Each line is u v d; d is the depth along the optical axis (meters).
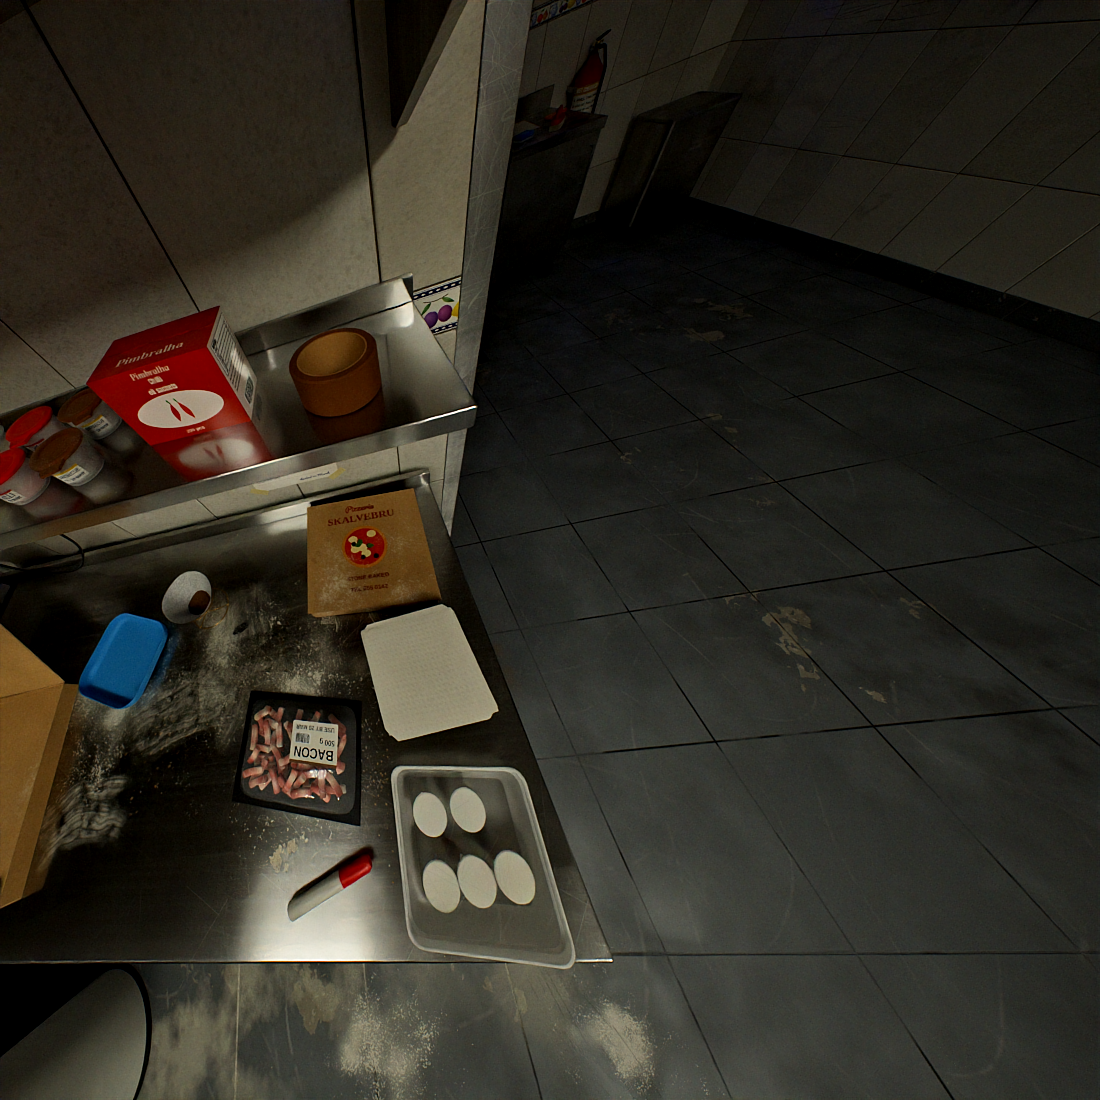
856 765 0.896
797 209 1.968
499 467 1.722
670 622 1.175
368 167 0.340
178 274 0.401
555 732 1.095
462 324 0.489
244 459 0.354
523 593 1.356
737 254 2.129
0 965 1.143
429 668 0.489
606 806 0.976
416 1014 0.864
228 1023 0.940
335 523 0.719
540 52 2.036
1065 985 0.675
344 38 0.273
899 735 0.905
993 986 0.693
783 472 1.346
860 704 0.953
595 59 2.007
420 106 0.308
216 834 0.506
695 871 0.871
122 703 0.659
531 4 0.268
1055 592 0.972
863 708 0.948
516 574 1.405
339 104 0.302
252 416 0.395
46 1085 0.758
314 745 0.505
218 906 0.461
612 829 0.948
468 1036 0.826
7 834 0.584
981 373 1.353
